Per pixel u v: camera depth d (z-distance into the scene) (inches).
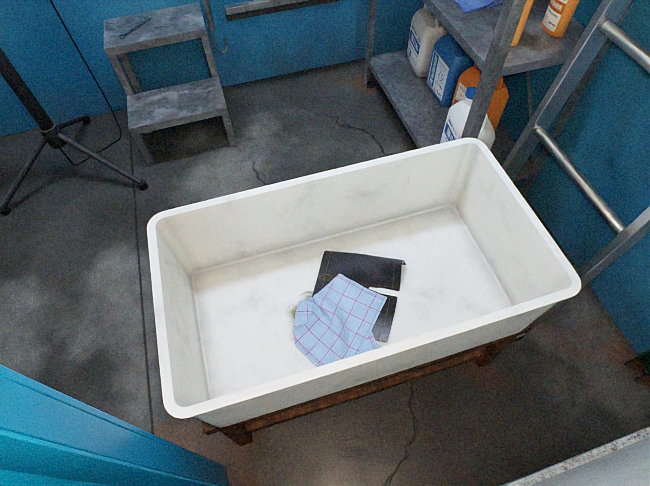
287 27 78.57
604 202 38.49
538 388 51.82
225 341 43.30
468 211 48.99
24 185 71.87
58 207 69.03
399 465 47.63
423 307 44.87
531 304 34.14
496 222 44.06
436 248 48.80
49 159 75.10
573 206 58.22
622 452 40.68
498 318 33.56
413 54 74.96
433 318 44.17
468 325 33.30
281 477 47.23
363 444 48.91
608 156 50.29
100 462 16.58
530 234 39.18
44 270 62.54
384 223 50.86
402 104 71.91
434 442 48.84
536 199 65.63
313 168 72.35
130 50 64.79
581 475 35.31
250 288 46.53
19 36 66.07
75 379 53.63
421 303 45.12
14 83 57.17
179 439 49.58
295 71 86.75
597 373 52.60
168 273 39.01
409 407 51.02
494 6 50.90
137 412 51.32
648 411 49.94
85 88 76.36
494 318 33.57
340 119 78.86
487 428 49.50
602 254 38.40
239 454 48.60
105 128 79.13
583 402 50.76
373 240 49.58
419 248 48.85
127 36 64.98
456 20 49.31
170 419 50.82
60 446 13.87
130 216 67.66
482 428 49.52
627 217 49.90
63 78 73.66
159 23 66.74
